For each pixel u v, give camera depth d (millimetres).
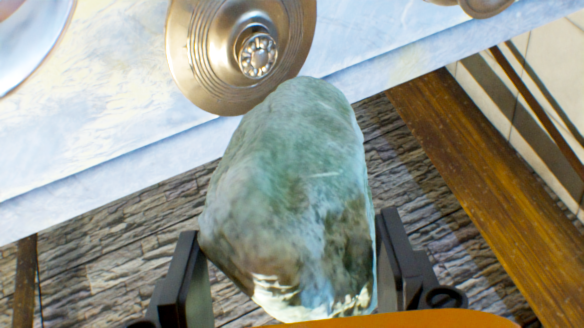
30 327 1246
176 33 419
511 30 663
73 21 452
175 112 533
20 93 463
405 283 148
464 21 634
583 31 1265
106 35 469
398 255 157
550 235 1255
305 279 159
